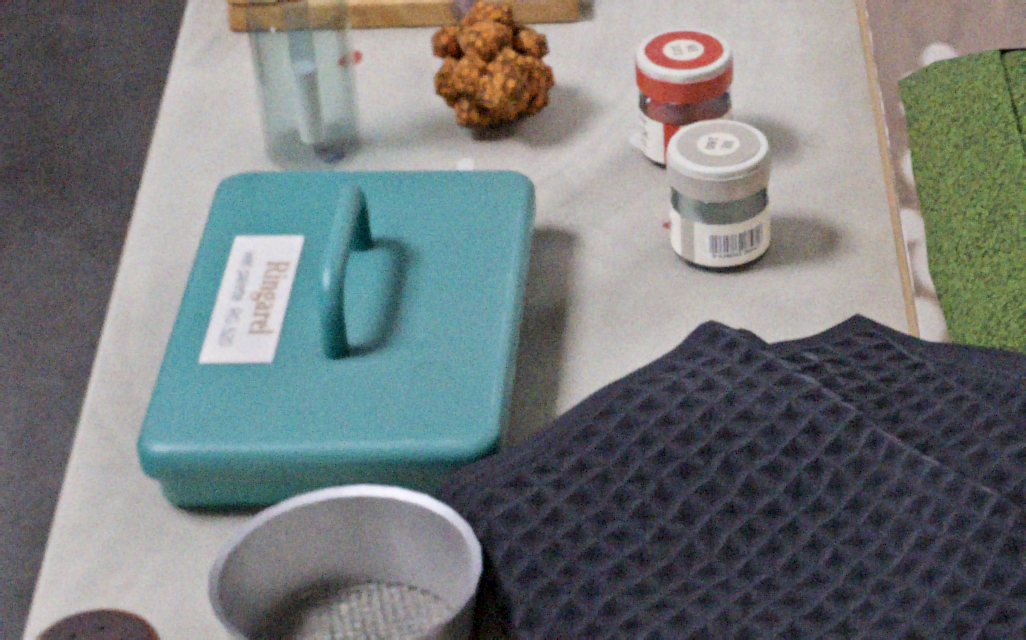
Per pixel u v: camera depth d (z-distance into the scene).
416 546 0.775
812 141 0.991
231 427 0.802
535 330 0.890
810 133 0.996
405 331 0.843
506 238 0.888
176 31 2.677
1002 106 0.911
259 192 0.908
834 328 0.850
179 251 0.925
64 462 2.111
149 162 0.974
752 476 0.763
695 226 0.909
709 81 0.951
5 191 2.430
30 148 2.491
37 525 2.047
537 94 0.987
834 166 0.977
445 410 0.810
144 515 0.808
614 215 0.948
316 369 0.826
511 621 0.747
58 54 2.635
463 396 0.816
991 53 0.940
